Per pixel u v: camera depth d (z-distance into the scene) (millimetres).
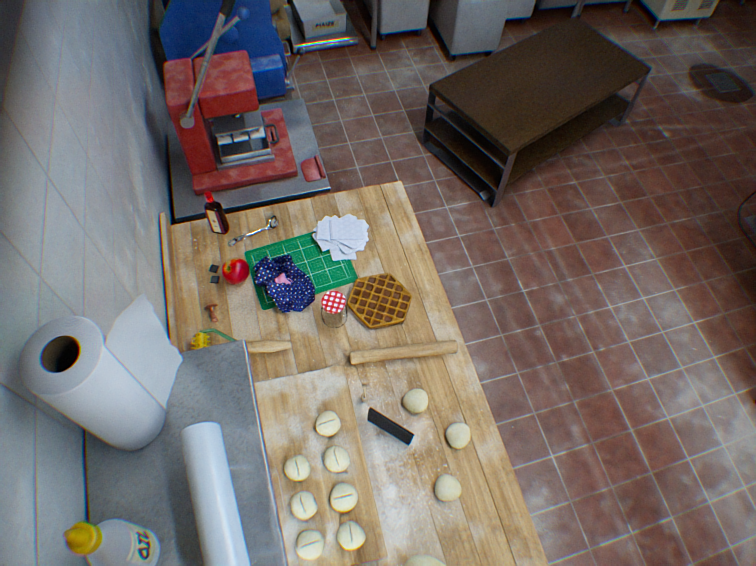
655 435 2325
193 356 828
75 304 851
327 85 3440
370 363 1499
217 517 659
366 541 1238
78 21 1159
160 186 1796
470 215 2927
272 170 1905
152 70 2082
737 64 3788
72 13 1121
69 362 627
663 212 2993
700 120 3423
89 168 1065
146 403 704
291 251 1679
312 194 1921
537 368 2479
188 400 791
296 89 3412
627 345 2552
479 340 2544
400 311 1569
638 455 2277
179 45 2072
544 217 2938
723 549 2072
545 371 2472
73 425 741
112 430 669
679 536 2101
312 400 1412
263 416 1385
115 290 1079
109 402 619
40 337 585
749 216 3001
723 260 2835
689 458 2272
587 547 2079
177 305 1552
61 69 992
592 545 2083
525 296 2676
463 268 2749
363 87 3440
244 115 1837
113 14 1539
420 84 3474
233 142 1966
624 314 2640
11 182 703
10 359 609
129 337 647
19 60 794
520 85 2833
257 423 778
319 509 1272
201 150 1789
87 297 912
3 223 659
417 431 1405
